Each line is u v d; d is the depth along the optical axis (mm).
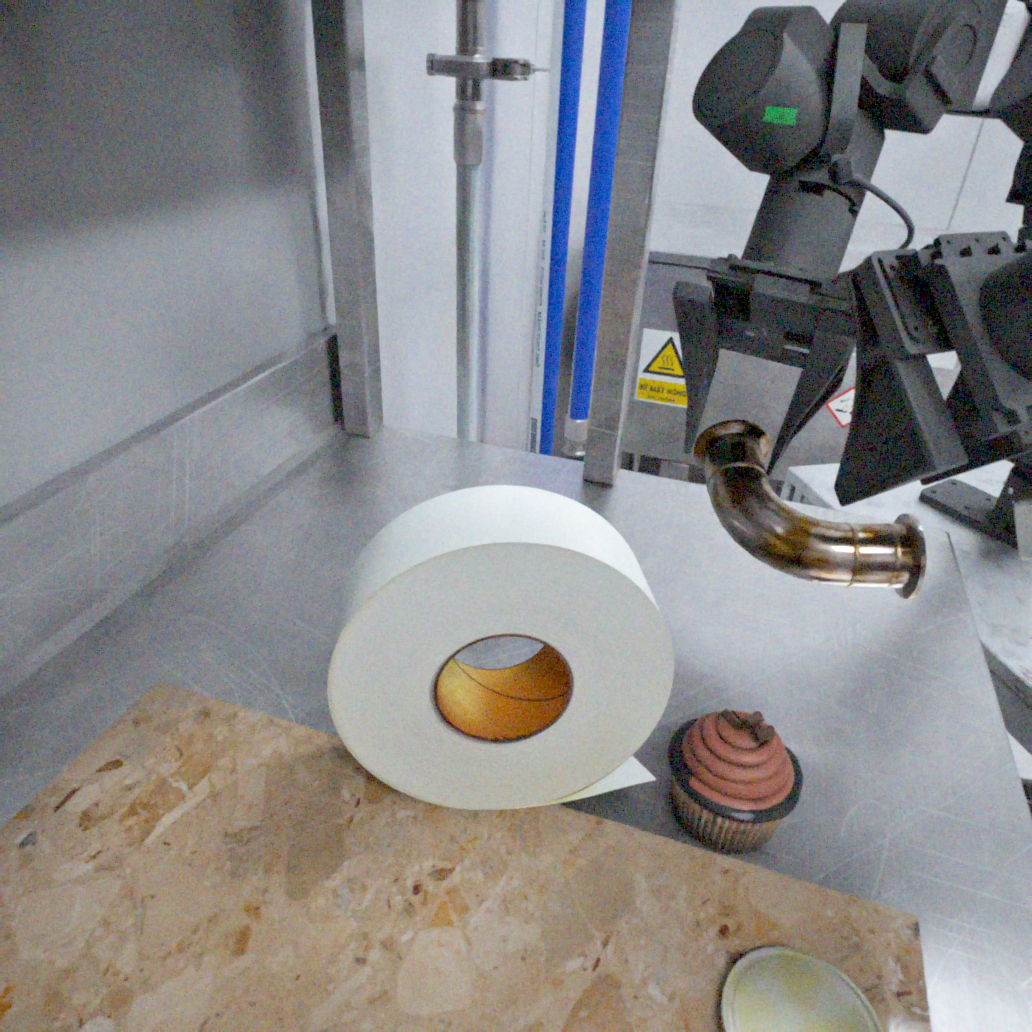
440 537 325
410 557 322
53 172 425
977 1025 315
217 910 340
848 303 400
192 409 557
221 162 549
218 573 555
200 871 356
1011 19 427
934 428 335
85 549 481
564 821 387
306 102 628
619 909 349
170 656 479
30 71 401
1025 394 326
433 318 964
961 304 326
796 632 526
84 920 334
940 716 464
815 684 483
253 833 374
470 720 372
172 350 540
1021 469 779
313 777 404
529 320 1372
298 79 612
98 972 316
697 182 1925
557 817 389
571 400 1438
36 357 438
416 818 385
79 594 484
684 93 1840
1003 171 1715
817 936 342
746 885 362
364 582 336
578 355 1385
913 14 408
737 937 340
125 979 314
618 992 318
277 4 571
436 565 316
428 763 370
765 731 361
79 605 486
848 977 327
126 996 309
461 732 363
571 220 1508
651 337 1505
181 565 558
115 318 487
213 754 414
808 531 443
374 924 338
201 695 450
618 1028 306
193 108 513
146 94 474
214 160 541
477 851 371
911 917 352
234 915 339
